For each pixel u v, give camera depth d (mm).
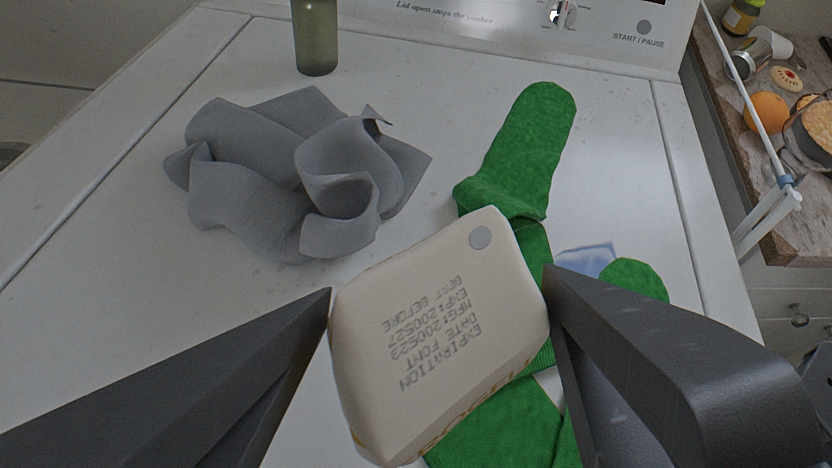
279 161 404
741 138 726
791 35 1095
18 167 351
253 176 354
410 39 606
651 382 67
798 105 797
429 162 459
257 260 354
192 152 373
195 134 380
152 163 383
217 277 338
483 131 524
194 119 381
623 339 77
